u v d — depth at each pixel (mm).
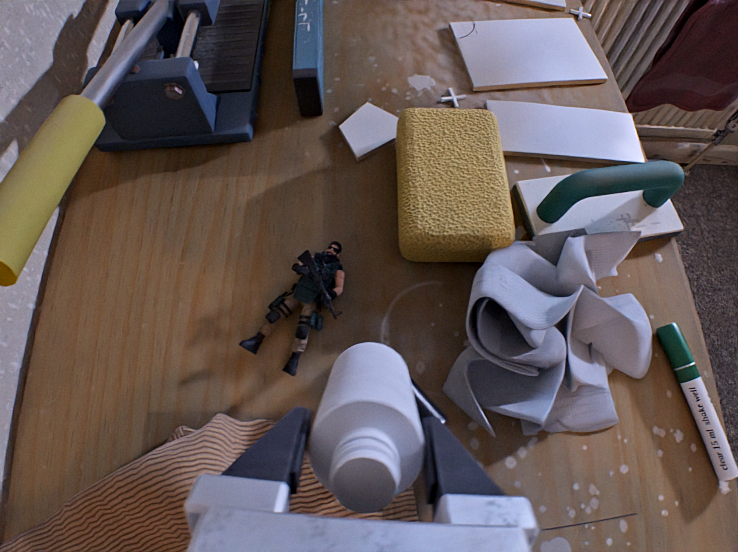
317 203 347
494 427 280
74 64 362
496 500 100
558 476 268
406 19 436
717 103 801
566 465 270
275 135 379
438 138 317
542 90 397
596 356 289
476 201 296
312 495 256
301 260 299
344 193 351
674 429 277
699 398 270
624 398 286
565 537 253
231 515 78
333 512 254
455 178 303
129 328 306
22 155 190
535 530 93
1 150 280
